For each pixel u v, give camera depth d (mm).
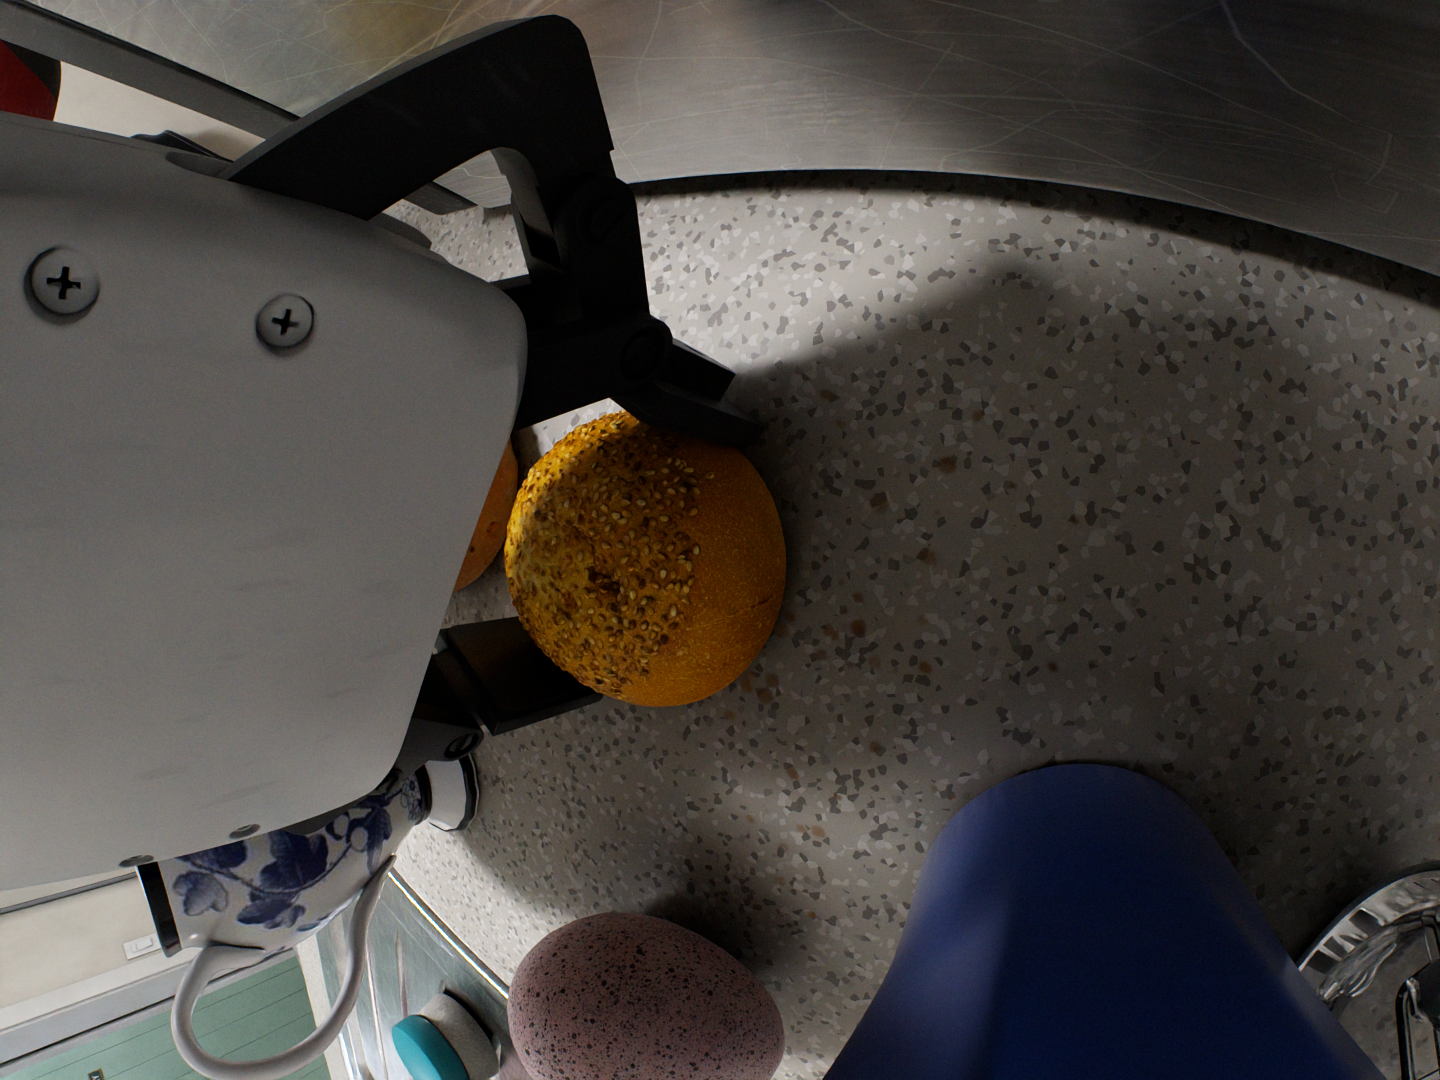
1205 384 80
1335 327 64
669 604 106
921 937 68
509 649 134
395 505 55
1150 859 56
